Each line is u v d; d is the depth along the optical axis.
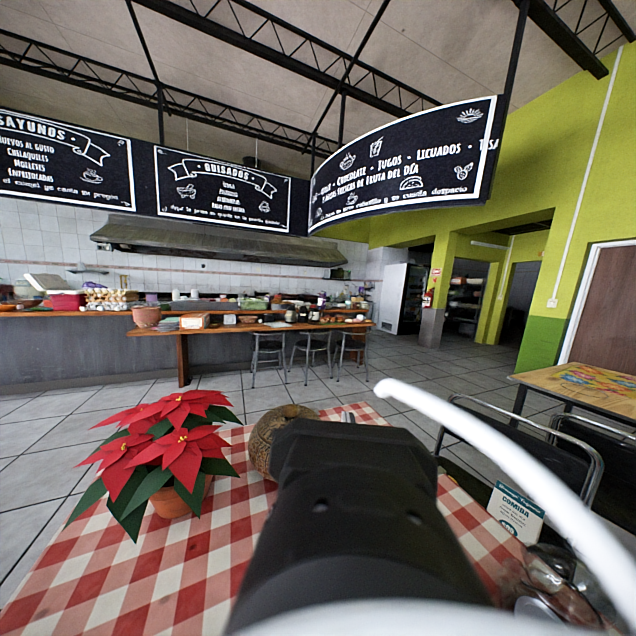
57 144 1.991
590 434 0.699
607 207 1.938
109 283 3.581
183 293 3.923
